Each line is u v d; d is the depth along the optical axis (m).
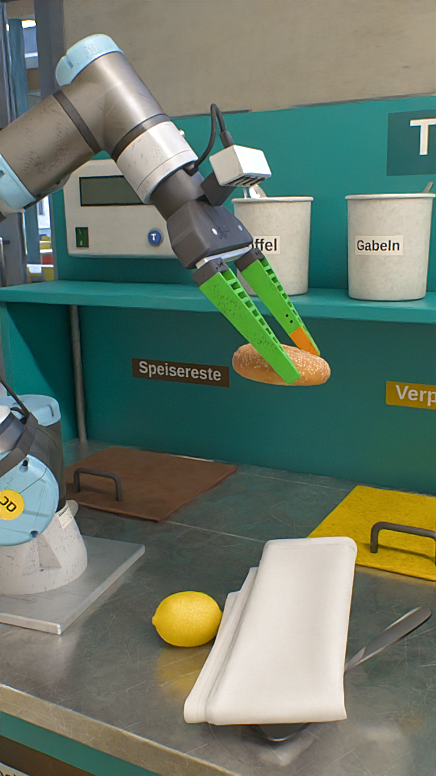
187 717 0.604
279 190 1.139
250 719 0.589
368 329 1.120
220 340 1.248
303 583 0.722
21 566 0.827
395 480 1.153
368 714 0.641
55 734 0.693
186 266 0.608
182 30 2.667
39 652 0.742
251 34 2.549
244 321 0.609
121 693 0.677
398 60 2.340
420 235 0.948
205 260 0.604
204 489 1.148
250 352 0.653
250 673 0.619
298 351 0.693
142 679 0.696
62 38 2.907
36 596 0.826
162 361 1.313
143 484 1.170
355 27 2.380
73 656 0.734
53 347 1.362
